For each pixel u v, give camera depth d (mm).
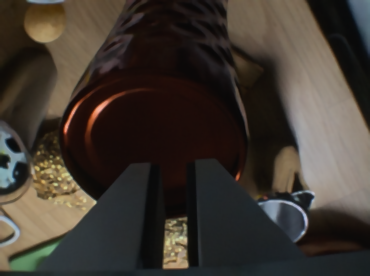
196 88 180
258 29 471
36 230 646
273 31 471
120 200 98
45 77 465
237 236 85
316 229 613
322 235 619
